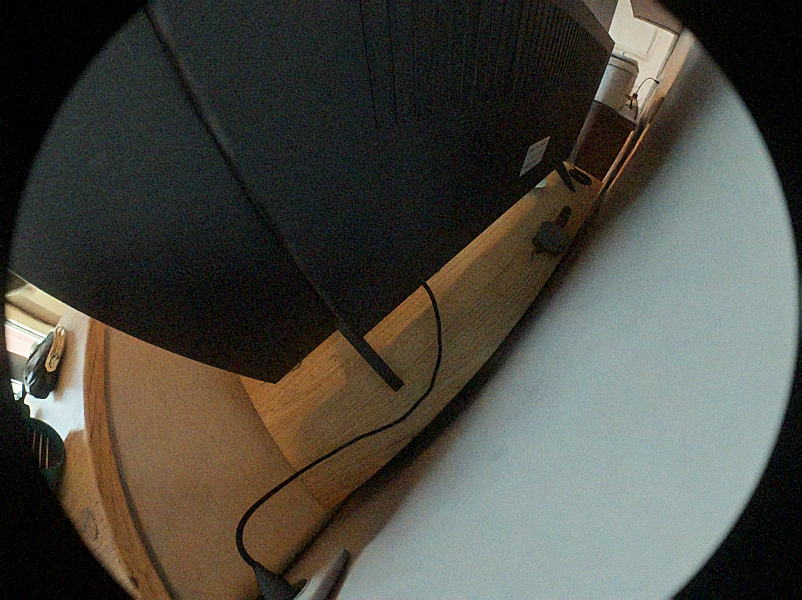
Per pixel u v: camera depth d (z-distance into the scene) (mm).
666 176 99
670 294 53
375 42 56
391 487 219
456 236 253
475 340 328
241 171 64
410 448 388
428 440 314
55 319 402
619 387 56
